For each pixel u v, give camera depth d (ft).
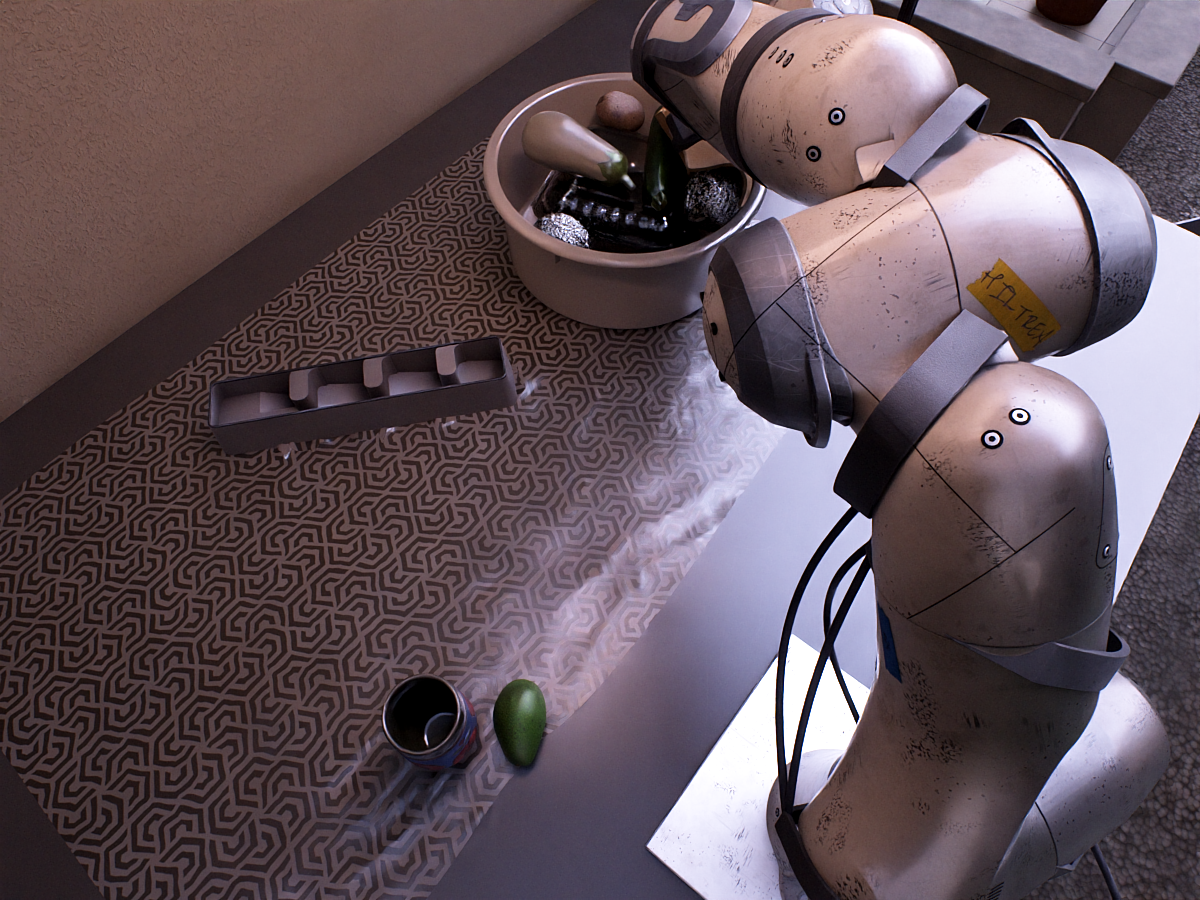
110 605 2.885
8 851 2.455
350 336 3.547
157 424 3.298
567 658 2.800
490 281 3.723
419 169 4.134
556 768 2.611
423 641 2.828
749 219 3.203
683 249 3.099
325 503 3.111
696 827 2.471
